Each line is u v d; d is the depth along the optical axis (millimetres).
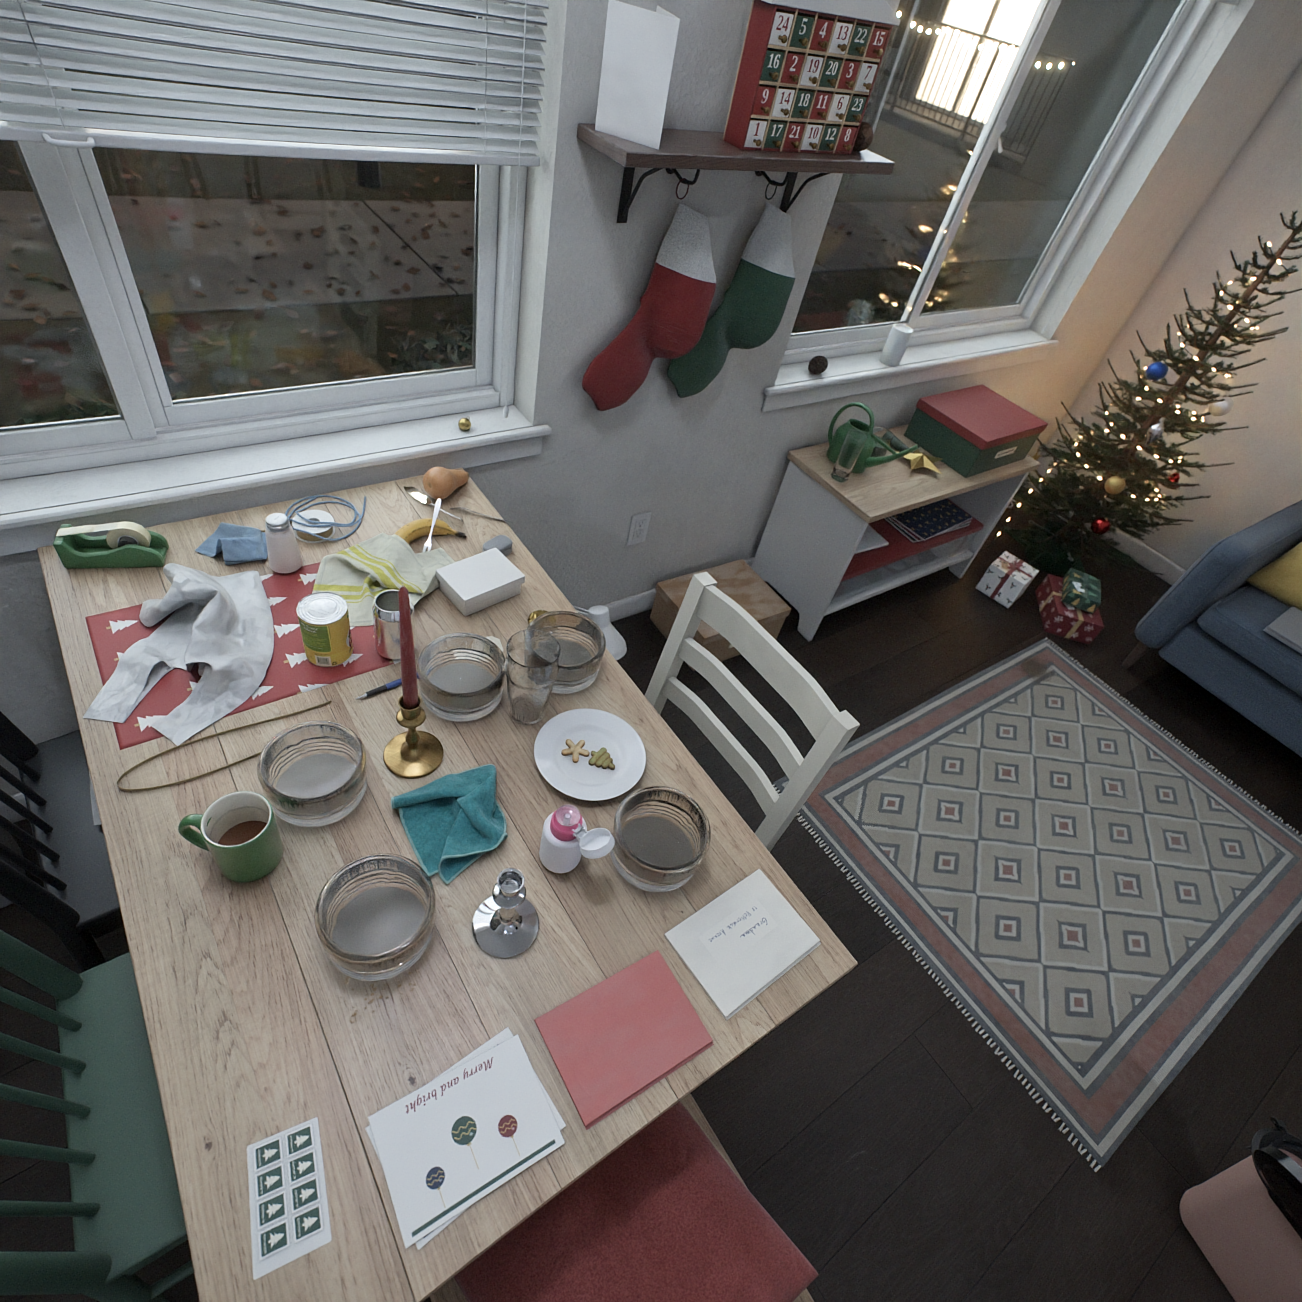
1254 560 2443
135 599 1258
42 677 1515
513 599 1420
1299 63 2572
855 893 1959
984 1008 1796
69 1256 849
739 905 1058
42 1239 1255
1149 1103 1714
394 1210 762
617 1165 970
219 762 1075
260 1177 762
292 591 1334
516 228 1532
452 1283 954
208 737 1098
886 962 1840
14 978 1497
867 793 2192
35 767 1330
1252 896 2180
